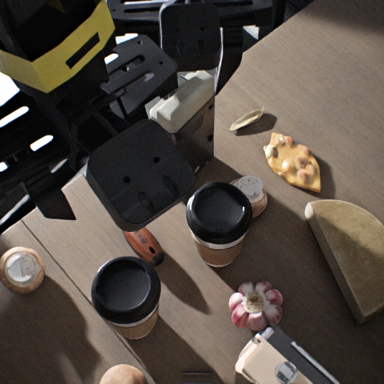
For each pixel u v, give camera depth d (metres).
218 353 0.726
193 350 0.728
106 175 0.366
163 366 0.721
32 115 0.436
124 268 0.658
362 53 0.894
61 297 0.757
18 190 0.887
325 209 0.764
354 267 0.733
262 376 0.607
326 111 0.856
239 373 0.628
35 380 0.718
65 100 0.395
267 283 0.720
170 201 0.369
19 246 0.786
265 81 0.879
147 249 0.753
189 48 0.544
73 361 0.726
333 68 0.885
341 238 0.748
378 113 0.853
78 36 0.365
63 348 0.732
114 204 0.363
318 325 0.736
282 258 0.771
